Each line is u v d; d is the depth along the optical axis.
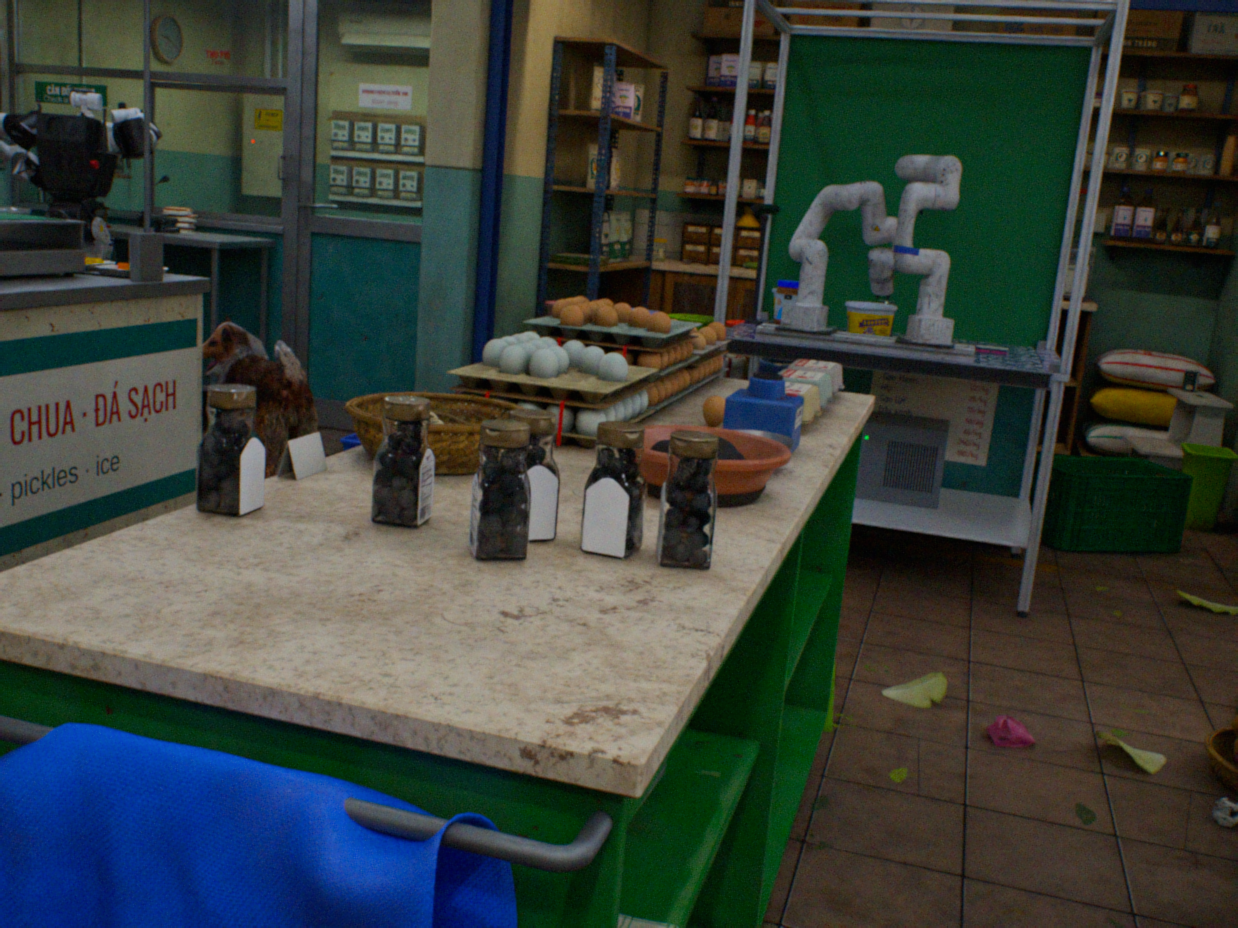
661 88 7.004
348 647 0.988
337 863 0.818
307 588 1.120
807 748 2.547
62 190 4.945
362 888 0.803
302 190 5.637
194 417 3.451
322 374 5.791
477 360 4.956
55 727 0.995
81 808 0.889
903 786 2.628
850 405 2.456
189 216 5.629
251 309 5.813
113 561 1.152
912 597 3.948
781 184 4.547
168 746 0.886
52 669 0.966
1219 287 6.350
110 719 0.977
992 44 4.256
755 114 6.877
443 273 4.819
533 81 5.345
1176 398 6.086
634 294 6.684
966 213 4.380
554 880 0.884
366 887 0.803
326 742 0.920
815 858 2.306
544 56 5.431
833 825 2.436
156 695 0.959
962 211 4.383
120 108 5.414
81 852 0.901
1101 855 2.403
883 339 3.831
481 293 4.899
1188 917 2.207
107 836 0.885
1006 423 4.520
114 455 3.143
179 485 3.427
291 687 0.905
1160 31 5.994
